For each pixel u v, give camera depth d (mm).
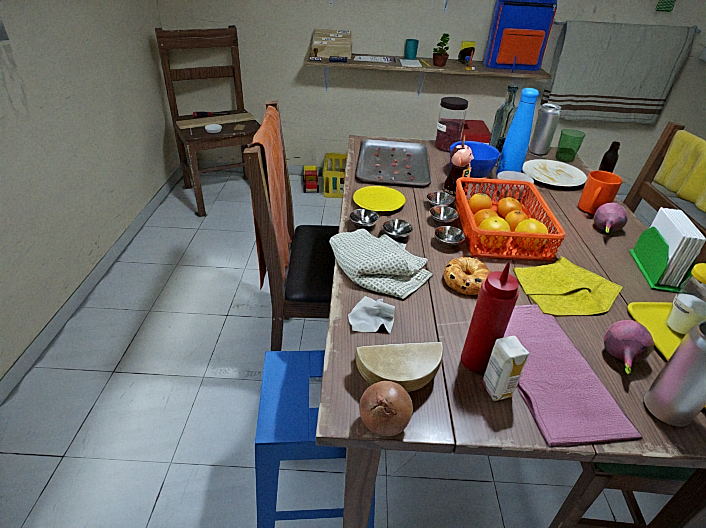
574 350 788
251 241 2361
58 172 1735
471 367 740
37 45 1584
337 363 745
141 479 1323
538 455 642
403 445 640
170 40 2325
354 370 735
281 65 2632
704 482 809
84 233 1925
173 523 1230
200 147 2336
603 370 760
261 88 2714
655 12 2408
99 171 2010
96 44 1932
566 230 1132
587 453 636
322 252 1502
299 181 2958
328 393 696
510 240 1073
